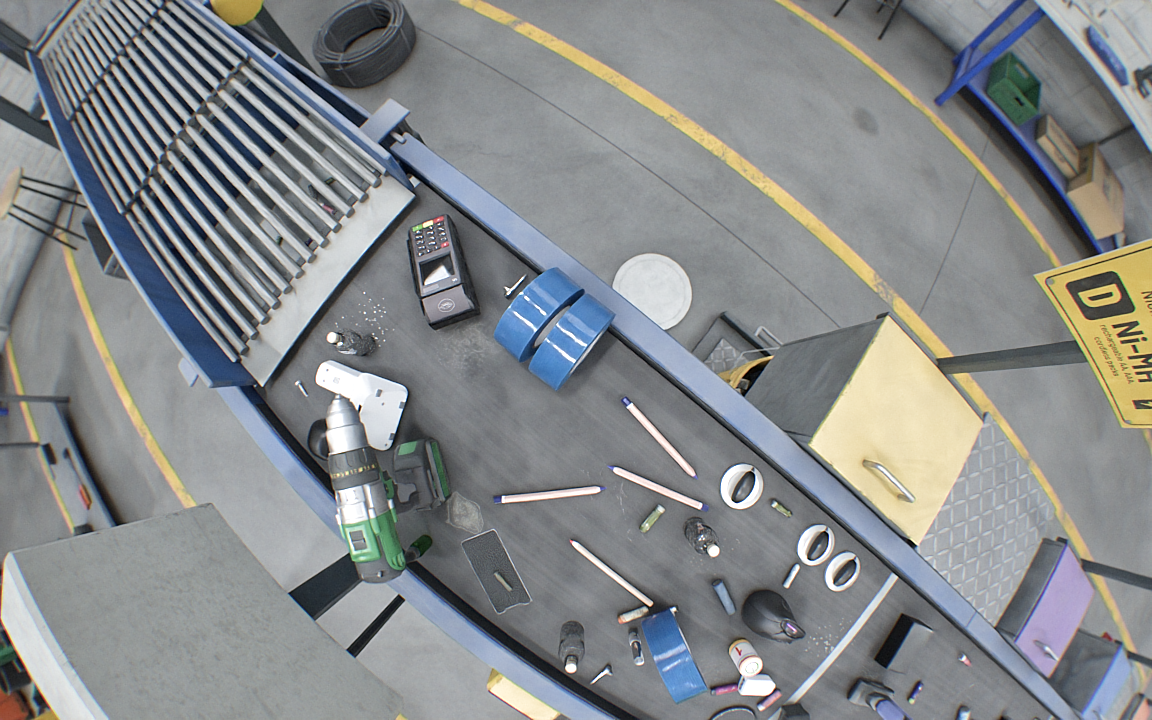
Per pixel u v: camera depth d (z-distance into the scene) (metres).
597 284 0.591
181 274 0.549
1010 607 0.535
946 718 0.518
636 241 1.530
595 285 0.590
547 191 1.553
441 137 1.585
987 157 1.631
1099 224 1.305
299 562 1.364
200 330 0.535
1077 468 1.414
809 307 1.506
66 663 0.123
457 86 1.619
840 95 1.642
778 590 0.569
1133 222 1.334
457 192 0.607
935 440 0.522
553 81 1.622
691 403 0.605
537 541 0.579
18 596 0.122
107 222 0.460
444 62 1.639
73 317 1.480
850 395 0.530
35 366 1.437
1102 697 0.416
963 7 1.444
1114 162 1.233
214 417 1.431
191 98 0.542
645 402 0.605
